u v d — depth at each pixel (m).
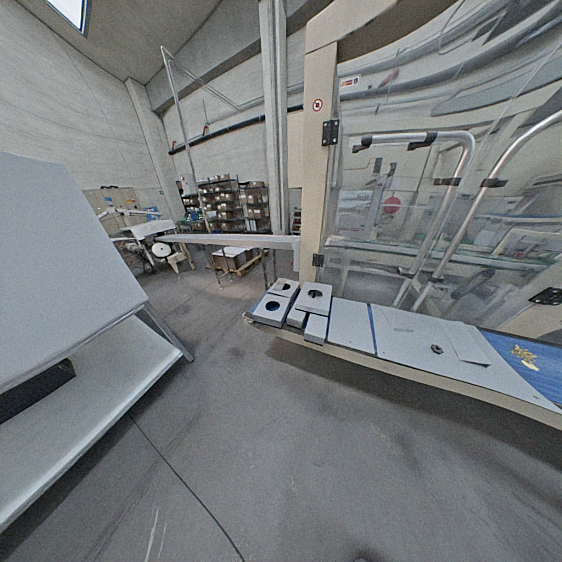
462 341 0.598
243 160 4.673
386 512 0.549
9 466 0.596
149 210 5.684
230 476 0.671
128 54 3.281
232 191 5.492
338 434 0.818
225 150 4.706
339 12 0.398
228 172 4.679
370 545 0.497
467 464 0.641
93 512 0.580
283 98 2.967
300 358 1.285
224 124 4.229
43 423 0.696
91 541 0.538
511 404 0.436
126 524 0.551
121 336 1.263
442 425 0.781
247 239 1.580
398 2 0.362
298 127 1.104
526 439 0.706
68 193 0.458
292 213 5.029
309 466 0.702
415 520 0.532
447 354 0.572
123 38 3.031
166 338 1.508
